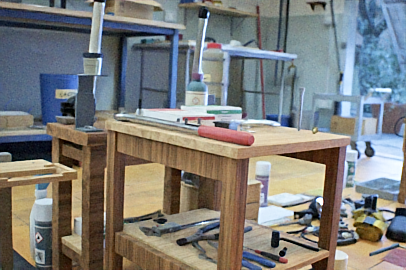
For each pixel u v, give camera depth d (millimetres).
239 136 737
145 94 3691
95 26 1116
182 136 808
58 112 2627
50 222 1295
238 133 741
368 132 3606
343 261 1006
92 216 1113
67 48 3184
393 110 5678
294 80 4336
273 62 4558
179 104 3336
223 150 735
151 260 909
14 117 2507
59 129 1172
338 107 4008
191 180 1533
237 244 747
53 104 2616
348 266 1486
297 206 2179
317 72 4193
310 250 954
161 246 934
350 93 4210
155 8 3116
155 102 3769
